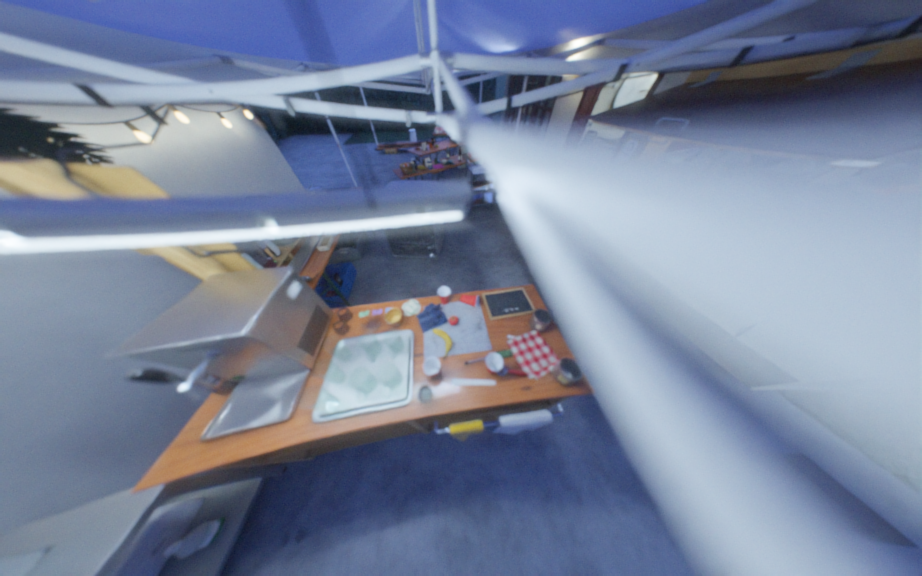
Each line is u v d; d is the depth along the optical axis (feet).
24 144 3.711
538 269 8.959
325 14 7.644
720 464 0.257
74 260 4.109
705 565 4.027
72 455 4.039
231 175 6.619
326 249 6.620
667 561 4.012
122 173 2.409
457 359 3.356
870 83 3.854
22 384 3.732
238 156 6.954
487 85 29.698
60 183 2.330
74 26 4.766
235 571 4.169
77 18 4.758
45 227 1.285
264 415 2.923
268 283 2.873
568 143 0.337
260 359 2.840
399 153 23.377
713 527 0.282
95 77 4.617
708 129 4.078
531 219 0.593
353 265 9.740
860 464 4.966
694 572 3.978
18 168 2.209
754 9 4.818
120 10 4.697
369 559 4.035
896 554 4.339
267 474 4.459
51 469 3.919
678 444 0.291
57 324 3.935
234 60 7.095
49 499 3.934
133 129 4.734
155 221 1.289
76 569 2.790
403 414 2.865
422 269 9.312
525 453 4.787
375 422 2.824
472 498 4.378
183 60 5.993
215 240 3.034
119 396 4.367
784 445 5.046
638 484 4.517
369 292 8.458
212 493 4.336
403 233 8.818
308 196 1.380
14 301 3.722
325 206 1.309
